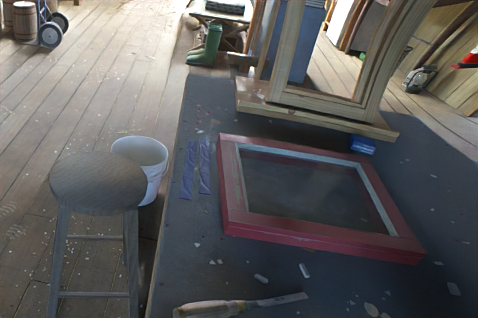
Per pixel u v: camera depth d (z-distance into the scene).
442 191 0.886
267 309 0.612
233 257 0.694
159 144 2.135
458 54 3.597
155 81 3.456
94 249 1.883
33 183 2.256
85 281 1.734
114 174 1.297
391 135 1.051
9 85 3.255
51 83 3.322
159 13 5.254
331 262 0.694
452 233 0.771
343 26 4.509
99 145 2.604
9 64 3.602
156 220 2.062
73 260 1.823
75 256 1.842
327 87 3.640
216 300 0.592
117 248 1.895
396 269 0.685
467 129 3.094
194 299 0.621
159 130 2.793
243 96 1.175
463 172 0.953
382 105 3.440
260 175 0.892
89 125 2.805
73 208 1.184
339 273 0.674
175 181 0.859
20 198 2.148
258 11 3.346
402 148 1.041
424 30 4.079
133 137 2.176
